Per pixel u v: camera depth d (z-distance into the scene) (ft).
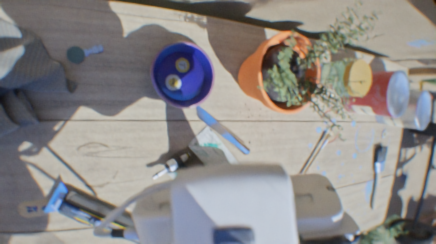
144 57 1.137
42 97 0.980
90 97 1.066
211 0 1.275
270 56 1.089
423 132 6.689
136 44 1.112
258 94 1.097
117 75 1.100
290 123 1.572
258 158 1.509
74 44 1.001
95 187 1.134
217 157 1.071
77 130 1.064
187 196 0.362
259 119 1.466
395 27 1.370
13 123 0.838
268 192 0.349
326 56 1.027
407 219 8.180
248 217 0.351
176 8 1.420
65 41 0.984
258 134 1.480
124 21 1.072
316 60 1.077
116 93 1.111
